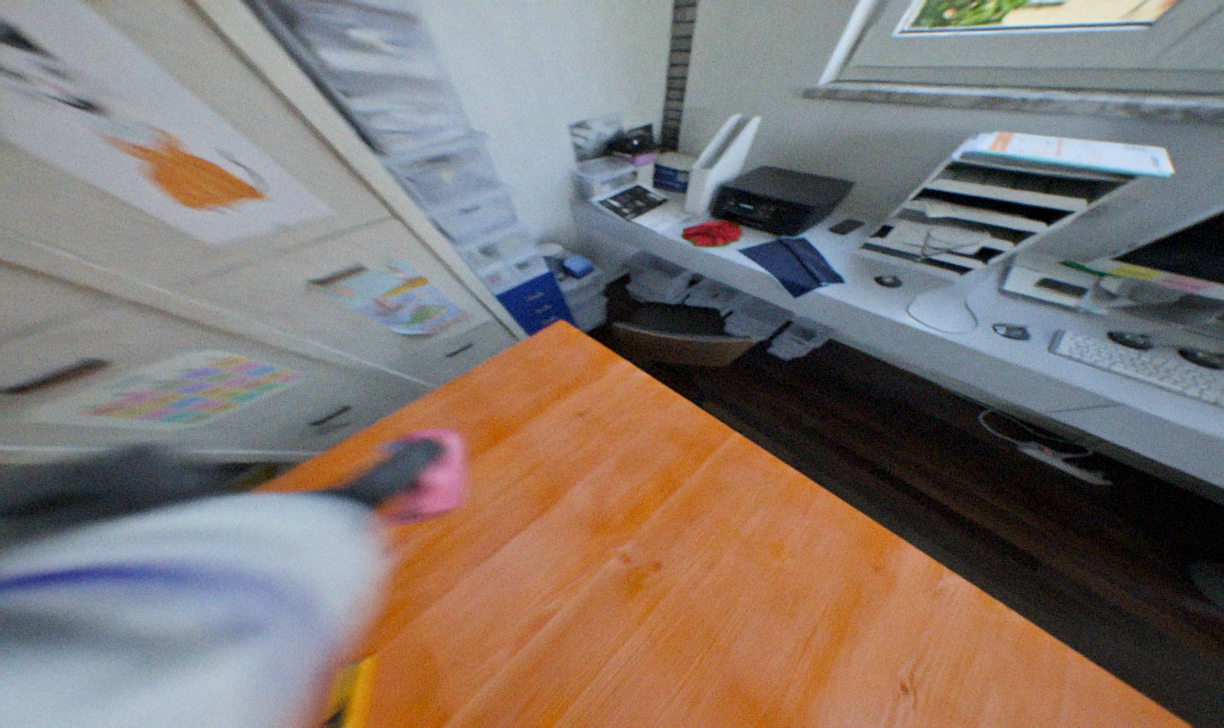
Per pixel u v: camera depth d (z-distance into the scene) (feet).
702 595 1.209
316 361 2.257
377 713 1.052
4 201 1.046
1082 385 1.808
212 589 0.197
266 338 1.897
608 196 3.720
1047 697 0.984
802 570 1.242
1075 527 3.113
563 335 2.259
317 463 1.692
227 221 1.419
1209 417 1.635
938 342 2.172
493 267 2.831
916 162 2.735
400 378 2.945
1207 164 1.870
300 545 0.261
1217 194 1.921
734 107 3.378
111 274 1.306
